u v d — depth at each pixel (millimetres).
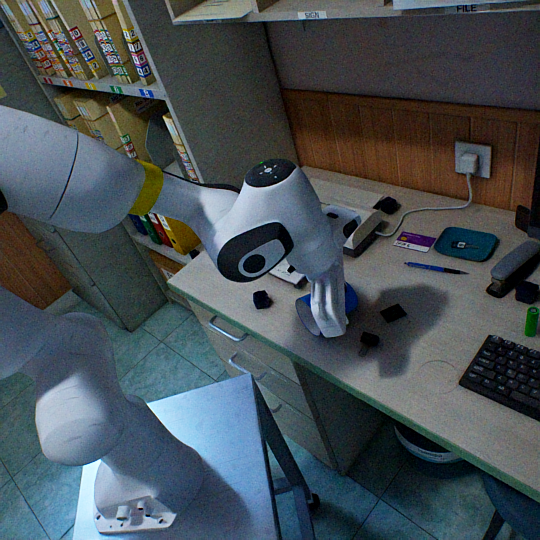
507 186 1095
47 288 2468
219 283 1226
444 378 860
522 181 1062
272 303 1120
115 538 860
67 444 587
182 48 1125
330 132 1369
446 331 931
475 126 1052
